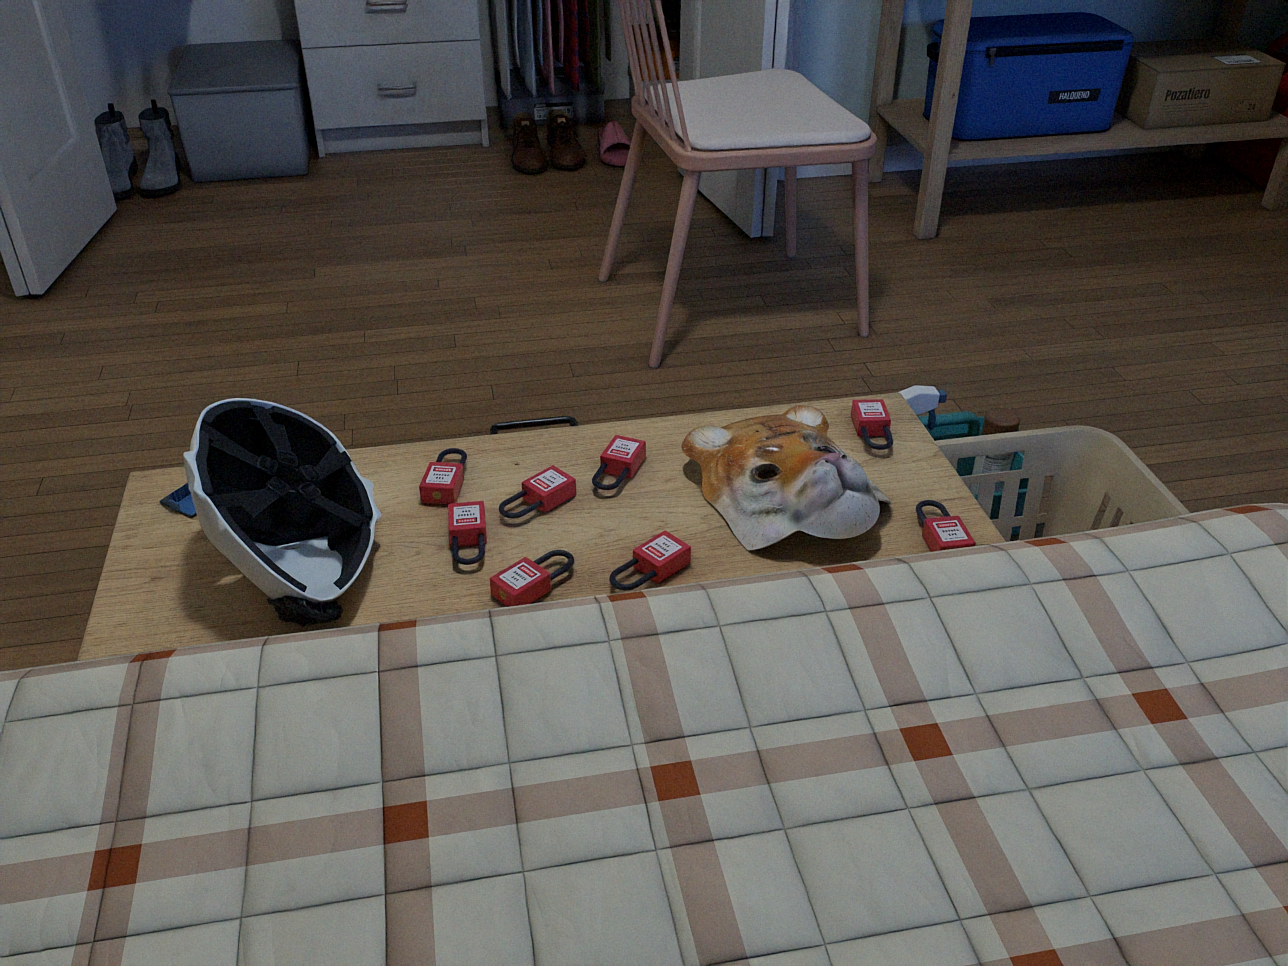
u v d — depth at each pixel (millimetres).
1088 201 3188
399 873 771
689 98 2435
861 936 735
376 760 841
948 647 931
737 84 2512
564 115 3447
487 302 2690
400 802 815
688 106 2393
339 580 1123
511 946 729
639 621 943
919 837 796
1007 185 3278
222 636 1130
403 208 3130
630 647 921
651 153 3471
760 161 2253
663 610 955
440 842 791
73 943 729
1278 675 913
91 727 852
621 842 792
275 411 1250
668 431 1425
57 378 2407
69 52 2818
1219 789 830
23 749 837
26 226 2608
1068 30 2894
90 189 2924
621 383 2400
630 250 2922
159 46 3519
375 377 2416
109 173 3184
